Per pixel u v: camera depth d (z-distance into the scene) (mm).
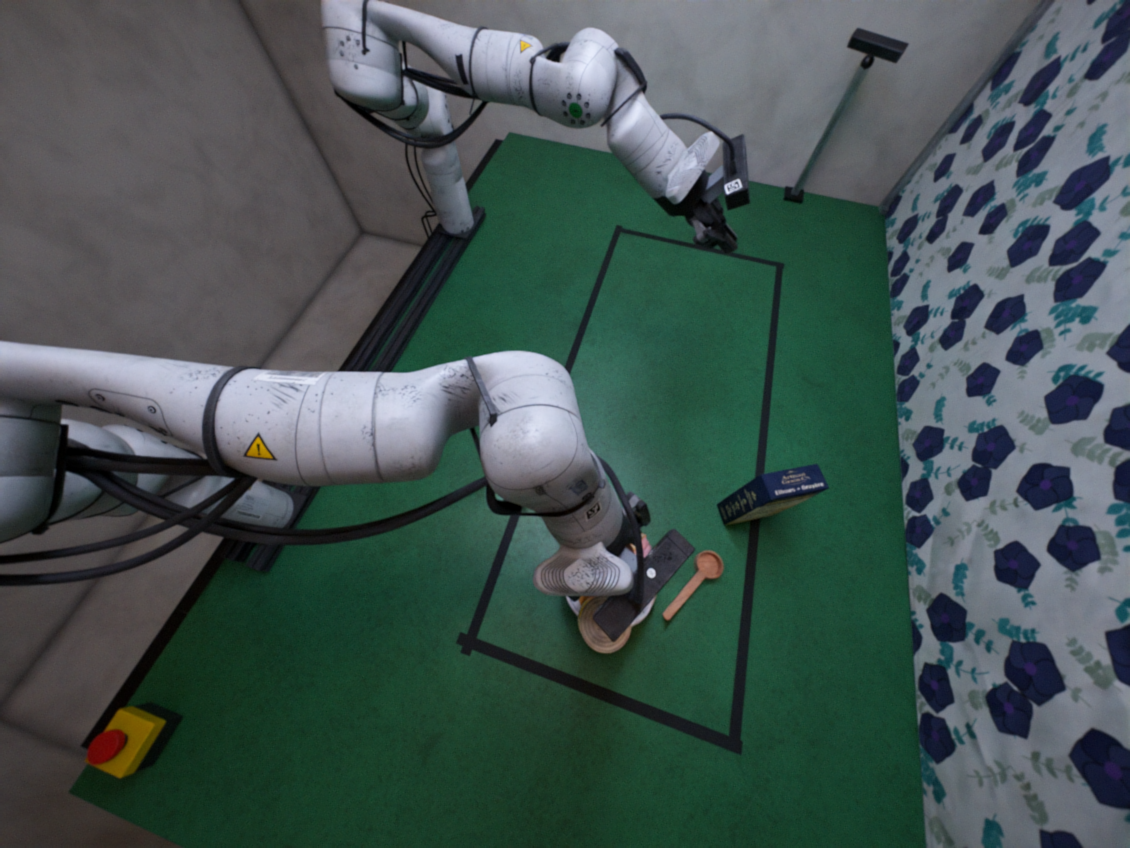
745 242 1195
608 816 619
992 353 739
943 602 694
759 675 704
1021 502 615
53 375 193
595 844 605
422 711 674
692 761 650
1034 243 719
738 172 544
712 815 621
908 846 610
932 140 1087
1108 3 713
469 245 1171
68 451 254
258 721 665
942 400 822
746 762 651
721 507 815
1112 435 527
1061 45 785
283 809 617
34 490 214
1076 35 758
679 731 667
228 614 734
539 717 673
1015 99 862
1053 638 528
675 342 1026
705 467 876
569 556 365
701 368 991
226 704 674
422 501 832
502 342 1017
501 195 1273
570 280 1116
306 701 678
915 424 877
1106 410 542
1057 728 499
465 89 519
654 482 858
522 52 470
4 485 200
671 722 672
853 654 721
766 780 641
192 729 659
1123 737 442
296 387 218
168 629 724
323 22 499
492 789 631
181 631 721
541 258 1152
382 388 228
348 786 630
